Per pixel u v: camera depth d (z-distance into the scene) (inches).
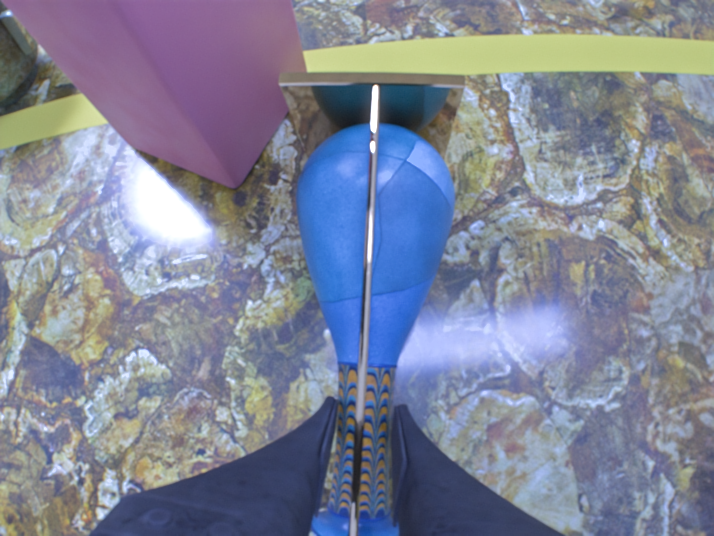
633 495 6.05
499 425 6.60
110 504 6.57
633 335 6.85
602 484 6.16
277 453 3.88
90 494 6.64
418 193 5.49
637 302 7.01
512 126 8.25
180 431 6.91
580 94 8.41
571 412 6.56
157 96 5.67
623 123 8.14
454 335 7.10
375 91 5.48
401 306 5.67
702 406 6.35
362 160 5.45
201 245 7.92
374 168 5.27
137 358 7.34
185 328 7.45
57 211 8.45
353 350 5.74
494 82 8.62
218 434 6.86
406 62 8.91
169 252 7.93
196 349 7.33
